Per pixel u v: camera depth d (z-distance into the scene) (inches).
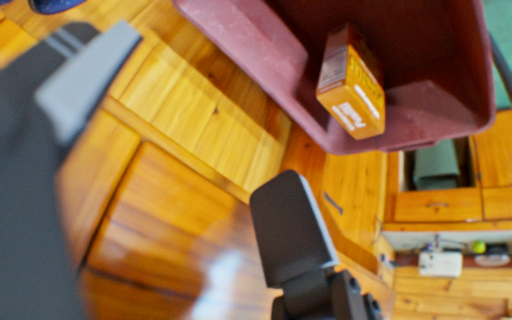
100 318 2.21
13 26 2.26
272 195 3.42
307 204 2.99
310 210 2.92
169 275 2.94
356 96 12.75
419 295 57.35
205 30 11.89
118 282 2.45
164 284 2.87
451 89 13.45
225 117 21.21
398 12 13.66
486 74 8.40
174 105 17.61
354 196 40.92
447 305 50.58
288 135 27.91
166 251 2.96
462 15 8.51
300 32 17.39
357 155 43.86
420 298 56.69
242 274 3.86
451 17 11.18
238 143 22.05
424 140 13.83
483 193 41.53
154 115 16.37
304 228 2.84
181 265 3.09
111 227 2.50
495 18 31.81
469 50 10.14
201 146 19.09
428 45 14.76
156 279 2.80
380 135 16.37
